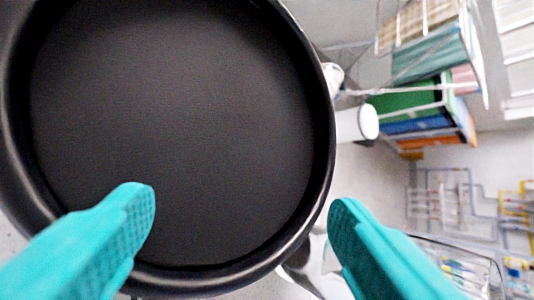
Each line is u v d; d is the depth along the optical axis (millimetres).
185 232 119
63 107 93
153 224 109
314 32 1575
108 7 108
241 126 151
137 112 111
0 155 67
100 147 99
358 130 1404
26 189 70
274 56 180
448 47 1123
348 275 79
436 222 2538
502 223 2087
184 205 120
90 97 99
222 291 107
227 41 151
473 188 2273
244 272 118
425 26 925
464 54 1043
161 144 116
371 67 1808
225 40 150
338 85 263
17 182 69
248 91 158
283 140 176
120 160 104
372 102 2061
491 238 2096
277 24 174
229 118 145
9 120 70
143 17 118
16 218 68
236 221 140
